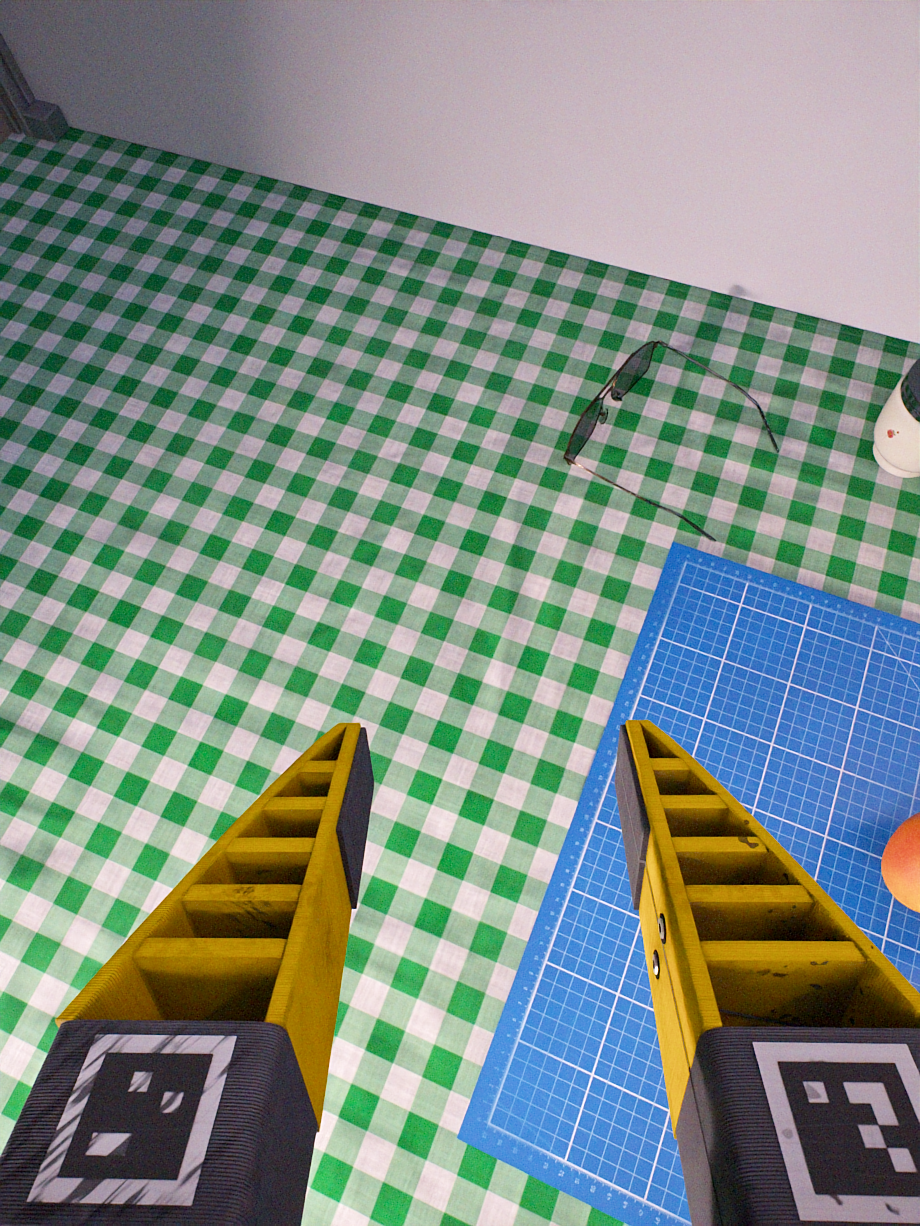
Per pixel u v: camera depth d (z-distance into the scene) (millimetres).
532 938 523
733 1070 92
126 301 763
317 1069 115
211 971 111
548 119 652
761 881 125
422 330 734
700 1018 97
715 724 574
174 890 119
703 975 102
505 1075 493
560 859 542
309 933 112
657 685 587
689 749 568
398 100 688
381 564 640
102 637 625
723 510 646
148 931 112
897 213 611
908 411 589
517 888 538
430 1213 469
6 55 801
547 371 709
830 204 625
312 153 773
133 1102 91
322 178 796
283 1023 99
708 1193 94
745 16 535
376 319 741
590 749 573
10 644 626
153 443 696
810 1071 91
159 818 567
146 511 669
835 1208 80
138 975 111
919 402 576
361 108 709
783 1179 82
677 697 583
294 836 138
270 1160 92
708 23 547
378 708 592
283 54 691
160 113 802
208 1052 96
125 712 599
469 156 710
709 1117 93
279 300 755
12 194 829
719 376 662
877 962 103
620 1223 463
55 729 596
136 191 823
